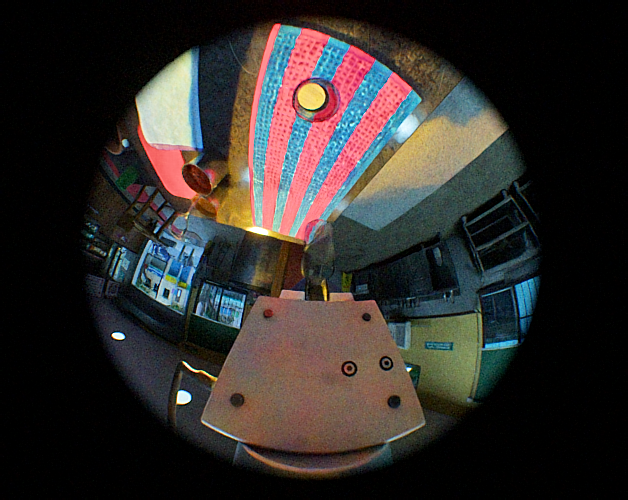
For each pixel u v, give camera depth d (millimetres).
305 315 70
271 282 1134
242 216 297
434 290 1076
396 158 305
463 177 428
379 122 84
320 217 273
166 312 1332
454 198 640
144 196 807
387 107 64
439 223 1003
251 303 2406
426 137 190
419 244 1512
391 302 2038
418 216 1022
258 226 332
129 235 927
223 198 202
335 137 116
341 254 2191
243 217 301
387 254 1979
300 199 229
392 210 545
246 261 1118
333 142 123
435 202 784
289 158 151
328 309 75
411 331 1388
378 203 526
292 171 172
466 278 808
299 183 194
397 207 518
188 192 198
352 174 164
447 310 953
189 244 2893
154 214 546
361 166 149
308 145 131
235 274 1023
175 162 116
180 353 1067
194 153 118
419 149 239
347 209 604
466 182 442
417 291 1273
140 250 1332
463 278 855
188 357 1120
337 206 238
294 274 830
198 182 141
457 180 485
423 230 1201
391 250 1823
